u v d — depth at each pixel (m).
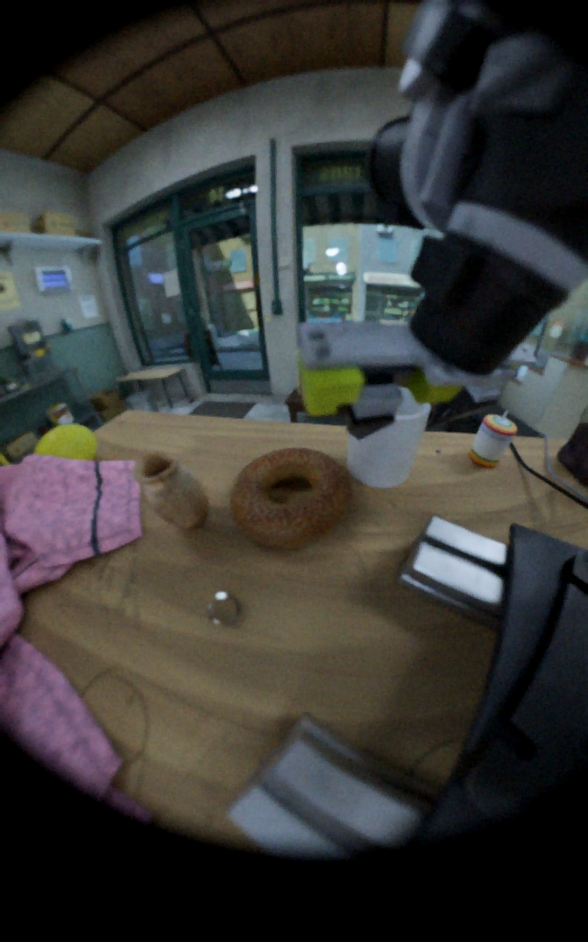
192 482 0.123
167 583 0.095
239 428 0.277
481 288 0.051
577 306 4.397
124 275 1.681
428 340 0.080
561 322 5.297
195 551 0.121
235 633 0.077
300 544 0.118
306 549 0.131
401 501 0.169
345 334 0.081
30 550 0.068
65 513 0.099
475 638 0.068
